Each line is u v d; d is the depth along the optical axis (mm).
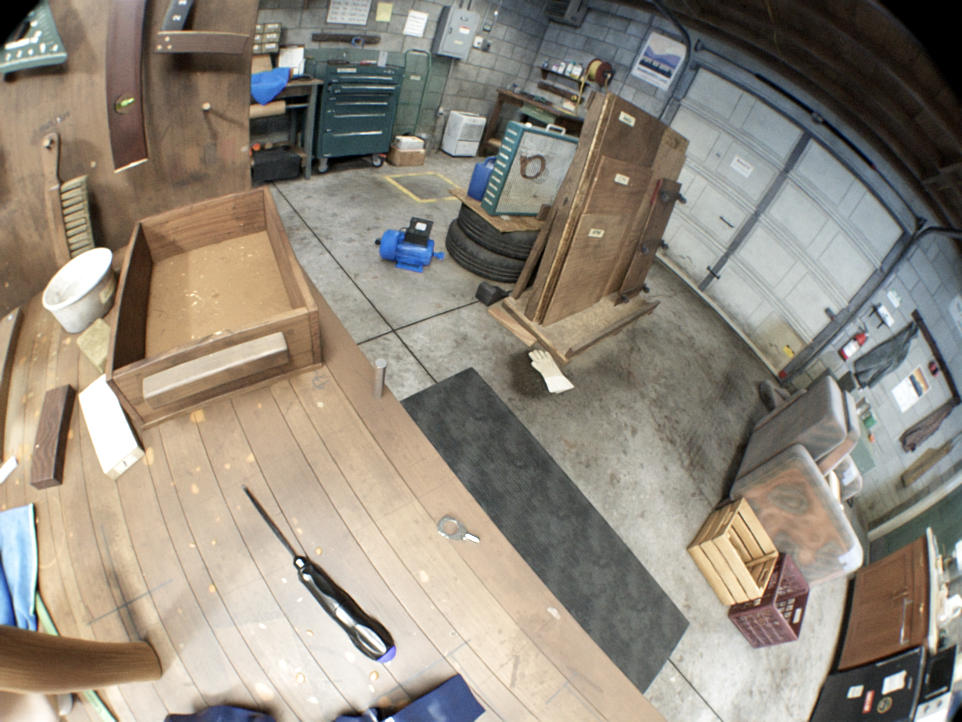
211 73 280
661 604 1163
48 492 183
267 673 192
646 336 2194
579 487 1396
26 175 143
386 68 1920
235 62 290
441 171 2996
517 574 292
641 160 1350
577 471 1439
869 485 1932
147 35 147
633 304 2279
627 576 1209
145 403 243
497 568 291
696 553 1284
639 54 2081
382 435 337
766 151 1785
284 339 284
